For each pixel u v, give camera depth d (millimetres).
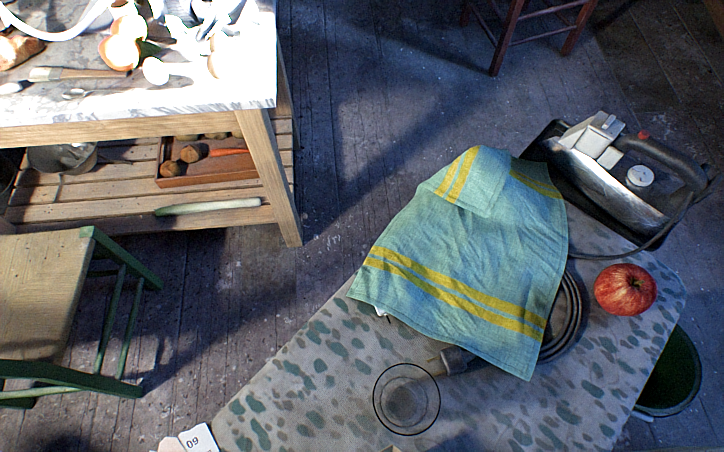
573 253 673
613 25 2191
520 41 1894
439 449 554
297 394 584
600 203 743
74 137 1008
